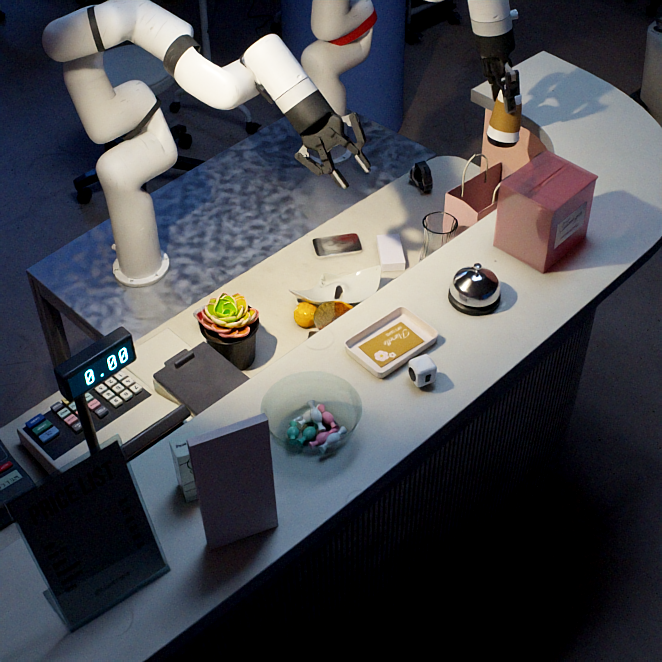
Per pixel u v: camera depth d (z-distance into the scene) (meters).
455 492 1.908
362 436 1.386
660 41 3.398
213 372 1.749
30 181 3.642
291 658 1.760
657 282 3.187
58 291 2.119
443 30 4.431
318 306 2.012
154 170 1.984
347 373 1.471
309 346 1.512
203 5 3.522
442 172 2.334
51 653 1.139
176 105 3.922
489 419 1.841
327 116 1.737
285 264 2.105
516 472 2.113
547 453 2.197
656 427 2.747
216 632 1.495
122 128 1.934
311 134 1.753
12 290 3.203
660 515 2.528
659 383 2.867
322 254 2.114
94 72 1.877
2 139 3.863
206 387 1.724
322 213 2.293
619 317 3.071
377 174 2.399
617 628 2.290
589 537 2.490
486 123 2.118
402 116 3.839
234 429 1.125
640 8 4.666
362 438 1.383
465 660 2.250
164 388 1.741
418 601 2.090
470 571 2.243
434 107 3.945
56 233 3.411
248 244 2.218
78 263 2.184
